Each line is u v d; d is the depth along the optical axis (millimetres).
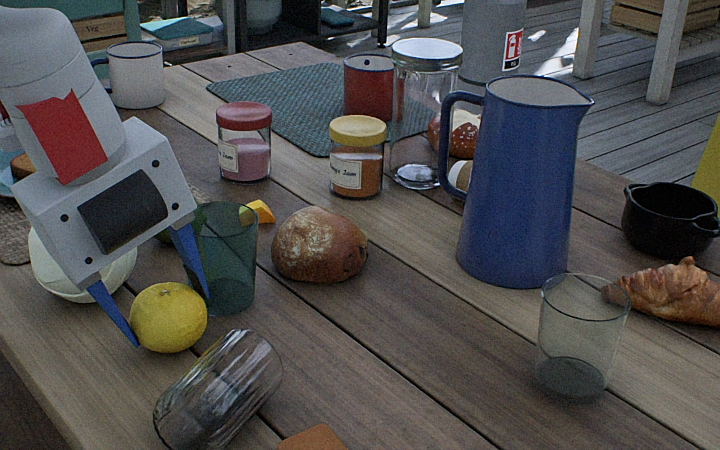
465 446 699
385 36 4191
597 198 1116
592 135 3308
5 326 819
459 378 777
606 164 3068
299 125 1287
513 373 786
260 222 1019
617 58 4221
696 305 842
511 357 807
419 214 1057
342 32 4016
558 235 901
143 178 674
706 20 3783
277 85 1441
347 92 1298
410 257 964
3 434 1099
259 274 920
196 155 1187
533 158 852
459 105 2850
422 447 696
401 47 1061
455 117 1215
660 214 954
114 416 714
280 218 1034
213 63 1545
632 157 3134
